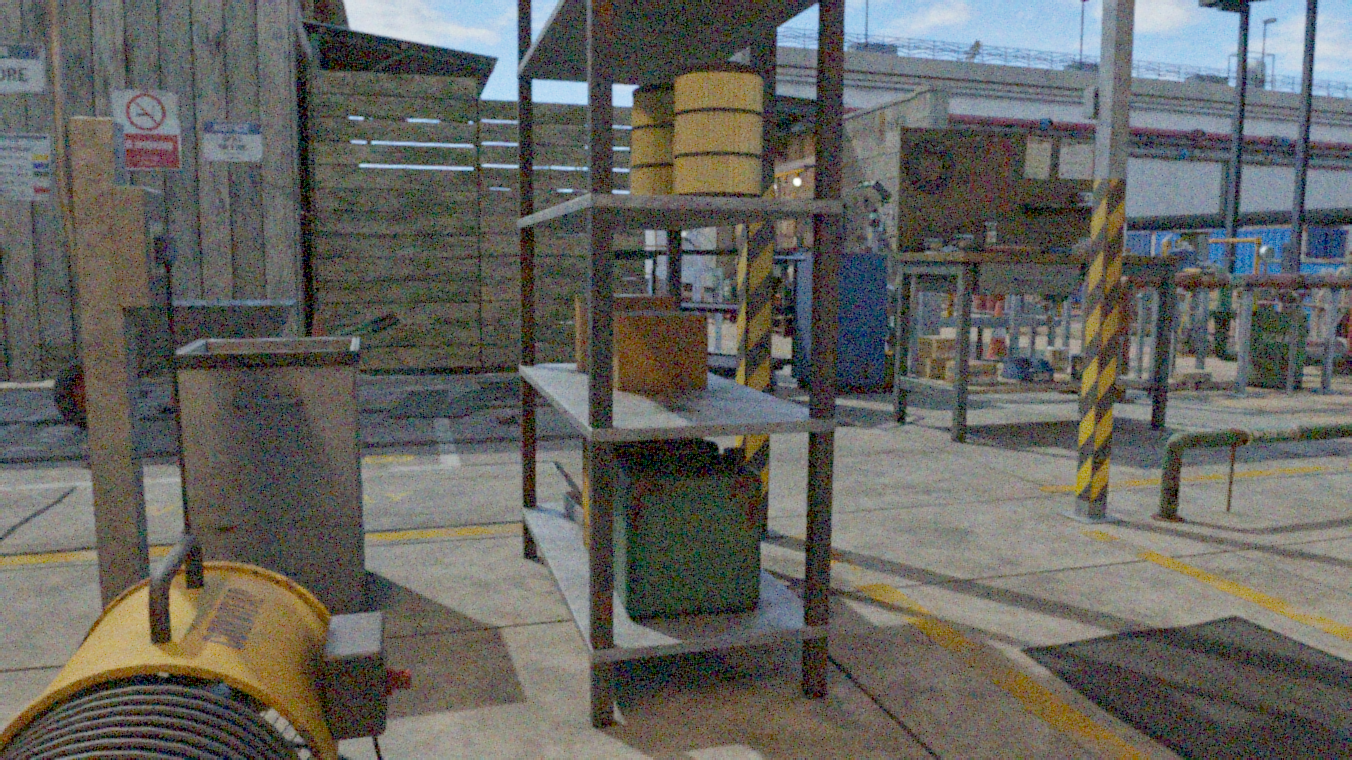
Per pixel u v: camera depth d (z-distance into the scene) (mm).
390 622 2052
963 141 4669
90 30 5581
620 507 1738
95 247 1364
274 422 1969
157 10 5673
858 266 5626
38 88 5532
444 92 6294
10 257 5600
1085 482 2918
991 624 2066
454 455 3835
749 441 2689
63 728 857
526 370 2353
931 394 4396
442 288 6443
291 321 6101
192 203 5852
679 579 1711
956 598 2228
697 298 6672
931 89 8030
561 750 1519
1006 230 4798
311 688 1099
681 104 1656
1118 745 1534
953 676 1802
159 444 4003
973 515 2973
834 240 1610
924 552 2587
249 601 1178
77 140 1341
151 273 1379
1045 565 2476
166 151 5772
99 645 1040
